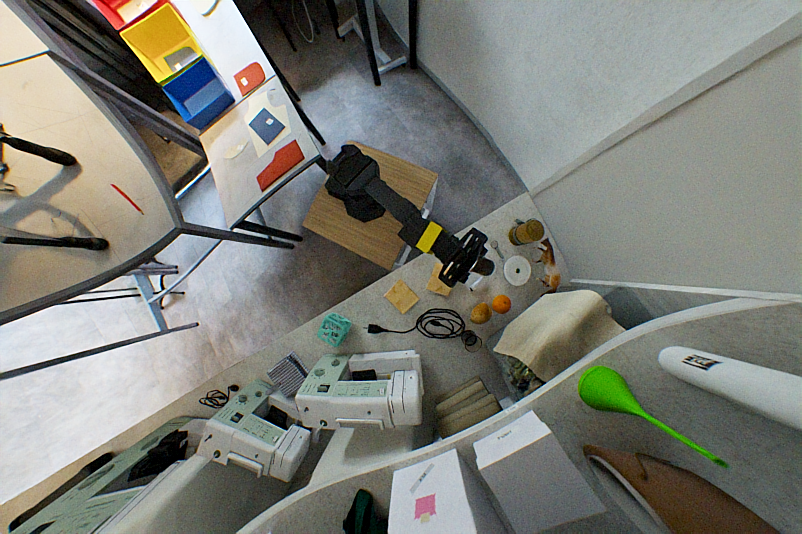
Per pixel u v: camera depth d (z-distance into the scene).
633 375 0.342
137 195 0.682
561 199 0.599
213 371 1.759
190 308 1.803
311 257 1.636
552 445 0.296
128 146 0.687
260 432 0.615
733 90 0.282
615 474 0.303
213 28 0.956
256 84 0.920
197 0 0.958
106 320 1.920
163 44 0.964
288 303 1.653
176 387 1.813
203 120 0.930
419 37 1.321
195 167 1.834
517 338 0.552
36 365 1.146
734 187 0.309
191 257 1.810
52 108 0.710
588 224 0.533
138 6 0.984
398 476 0.375
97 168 0.698
